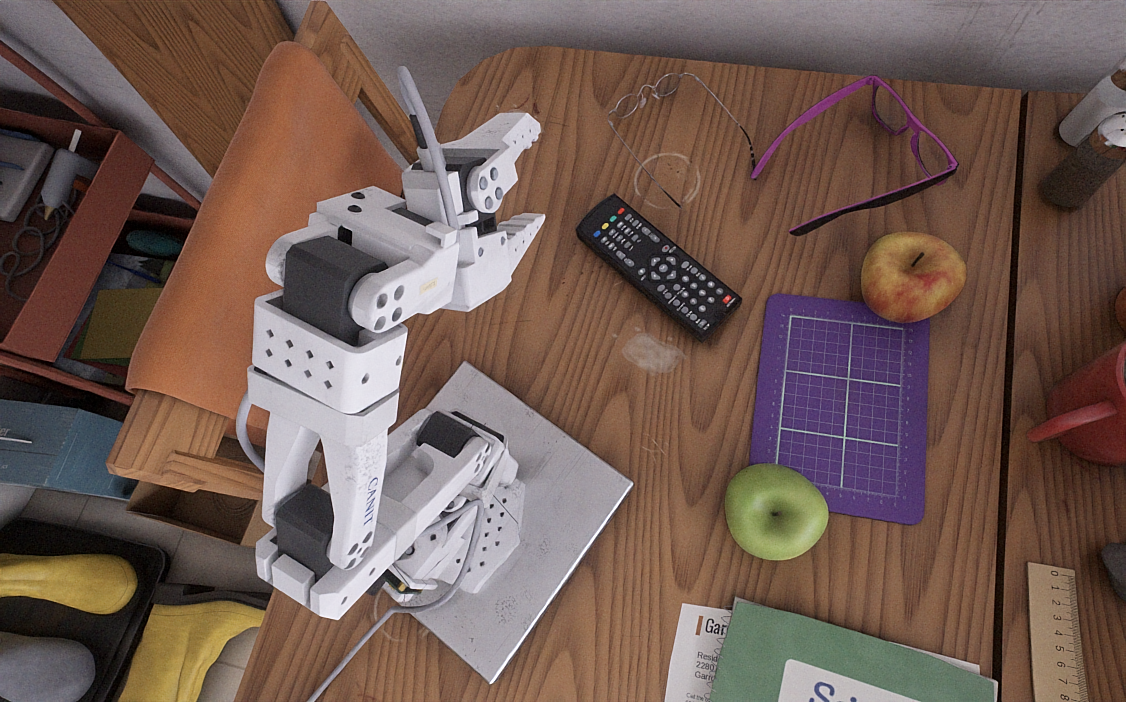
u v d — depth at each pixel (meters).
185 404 0.488
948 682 0.488
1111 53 0.646
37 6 0.960
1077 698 0.483
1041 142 0.626
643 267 0.606
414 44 0.837
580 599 0.541
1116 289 0.575
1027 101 0.642
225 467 0.524
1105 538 0.515
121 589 1.299
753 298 0.608
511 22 0.767
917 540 0.528
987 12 0.628
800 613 0.521
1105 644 0.494
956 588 0.515
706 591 0.533
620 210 0.626
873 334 0.582
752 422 0.572
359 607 0.558
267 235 0.534
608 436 0.581
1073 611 0.500
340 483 0.306
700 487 0.559
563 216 0.657
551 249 0.647
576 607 0.539
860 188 0.631
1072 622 0.497
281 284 0.274
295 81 0.536
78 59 1.050
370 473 0.310
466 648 0.521
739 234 0.630
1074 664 0.489
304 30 0.558
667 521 0.553
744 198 0.641
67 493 1.437
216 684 1.279
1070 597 0.503
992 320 0.578
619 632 0.530
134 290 1.420
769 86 0.678
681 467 0.566
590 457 0.558
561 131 0.689
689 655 0.519
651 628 0.528
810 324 0.591
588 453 0.560
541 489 0.554
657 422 0.580
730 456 0.564
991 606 0.508
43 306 1.060
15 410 1.229
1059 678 0.488
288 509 0.330
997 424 0.550
